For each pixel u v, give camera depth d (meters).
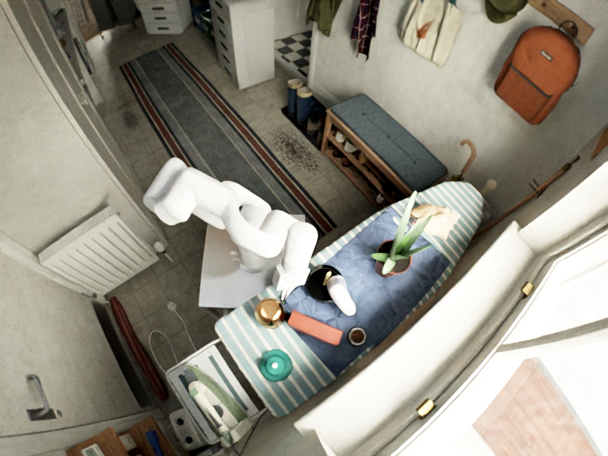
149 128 2.448
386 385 0.699
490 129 1.439
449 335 0.761
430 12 1.255
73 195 1.146
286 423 0.934
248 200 1.000
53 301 1.158
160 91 2.667
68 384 0.909
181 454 1.329
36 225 1.092
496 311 0.792
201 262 1.949
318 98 2.637
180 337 1.724
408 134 1.899
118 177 1.337
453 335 0.762
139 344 1.626
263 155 2.358
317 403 0.934
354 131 1.882
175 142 2.381
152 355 1.657
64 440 0.664
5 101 0.658
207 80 2.752
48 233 1.176
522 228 0.908
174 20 2.984
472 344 0.725
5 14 0.479
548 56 0.823
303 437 0.628
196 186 0.751
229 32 2.165
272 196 2.197
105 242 1.320
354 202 2.221
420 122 1.853
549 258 0.790
